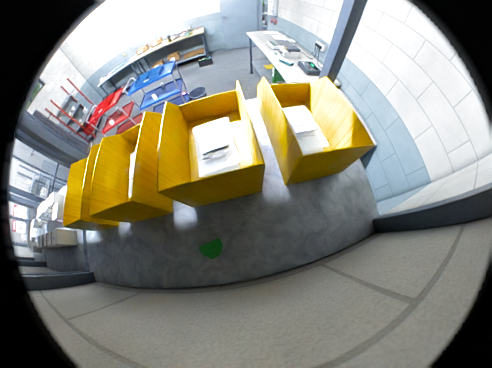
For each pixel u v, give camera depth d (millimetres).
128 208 186
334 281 150
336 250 258
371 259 158
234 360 60
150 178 222
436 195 223
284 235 270
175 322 115
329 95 247
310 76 1057
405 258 104
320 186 294
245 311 138
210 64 2552
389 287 80
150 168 225
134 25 1112
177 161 246
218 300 181
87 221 177
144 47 1701
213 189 212
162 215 284
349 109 209
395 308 52
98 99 2250
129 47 1604
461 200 54
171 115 237
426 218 123
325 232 269
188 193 200
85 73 1291
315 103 312
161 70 1302
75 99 1331
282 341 75
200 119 345
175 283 245
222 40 2549
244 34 2398
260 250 264
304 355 54
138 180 186
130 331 76
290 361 51
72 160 232
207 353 67
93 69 1401
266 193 292
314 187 294
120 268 247
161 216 283
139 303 157
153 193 224
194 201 246
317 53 1124
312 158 187
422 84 305
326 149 314
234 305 159
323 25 759
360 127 199
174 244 268
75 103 1389
